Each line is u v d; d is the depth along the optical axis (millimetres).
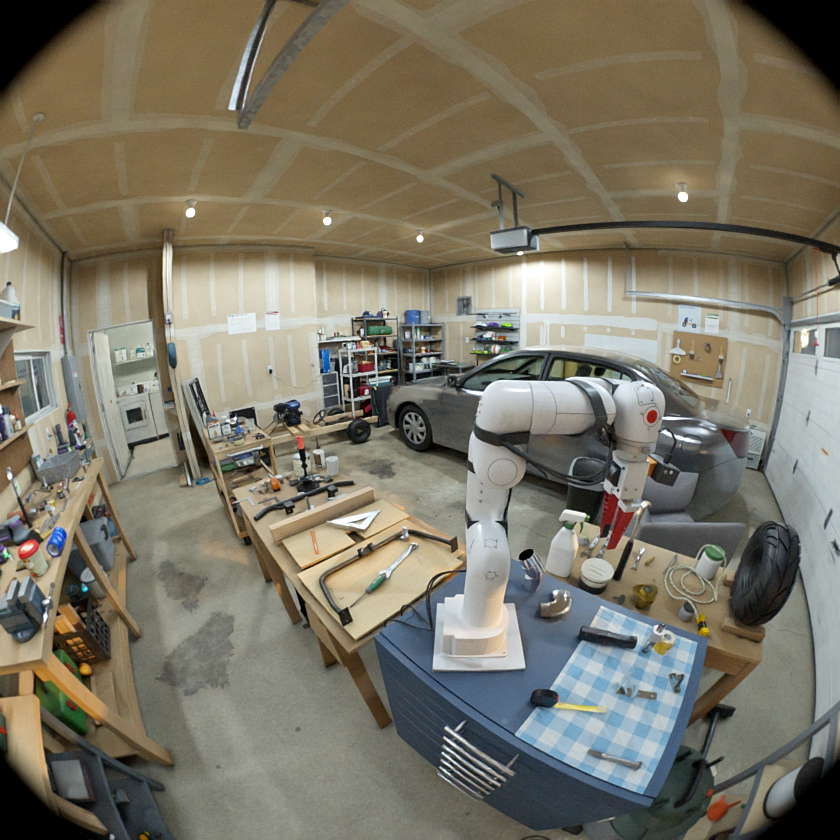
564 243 4085
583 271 4379
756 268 2364
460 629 548
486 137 1580
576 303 4631
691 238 2629
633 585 862
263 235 3393
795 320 1895
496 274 5561
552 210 2851
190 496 2848
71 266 1953
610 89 819
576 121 1212
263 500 1505
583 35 493
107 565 1333
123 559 1548
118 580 1290
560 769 280
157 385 4835
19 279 866
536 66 797
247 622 1474
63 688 278
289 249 4080
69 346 2145
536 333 5313
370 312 5591
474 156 1869
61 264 1660
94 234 1688
